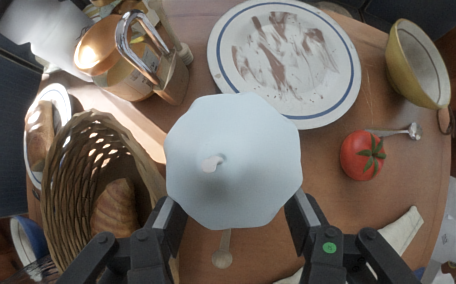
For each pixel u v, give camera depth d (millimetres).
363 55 206
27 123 184
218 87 196
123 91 176
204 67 219
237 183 55
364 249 53
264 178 64
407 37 157
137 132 219
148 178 129
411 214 172
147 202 208
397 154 193
